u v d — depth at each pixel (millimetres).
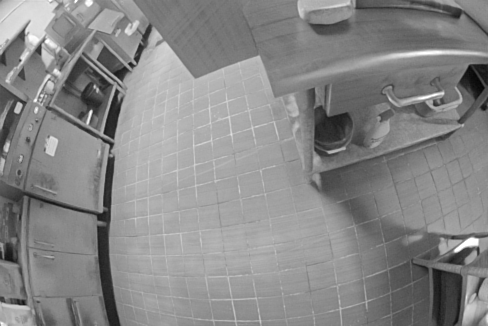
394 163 964
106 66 2148
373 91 336
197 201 1293
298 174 1144
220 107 1509
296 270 958
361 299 773
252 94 1455
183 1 263
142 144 1673
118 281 1273
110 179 1689
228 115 1456
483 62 166
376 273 801
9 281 366
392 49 233
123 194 1553
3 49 502
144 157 1605
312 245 981
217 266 1098
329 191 1051
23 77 985
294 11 334
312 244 983
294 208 1086
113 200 1578
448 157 818
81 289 930
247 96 1463
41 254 722
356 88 326
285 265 987
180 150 1491
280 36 313
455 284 389
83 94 1736
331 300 830
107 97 1865
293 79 281
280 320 869
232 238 1134
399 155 966
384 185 950
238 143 1343
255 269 1028
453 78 271
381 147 807
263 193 1174
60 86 1139
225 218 1191
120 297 1212
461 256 435
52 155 1015
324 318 799
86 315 836
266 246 1059
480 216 577
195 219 1252
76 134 1290
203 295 1052
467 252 418
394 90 333
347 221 962
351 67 259
